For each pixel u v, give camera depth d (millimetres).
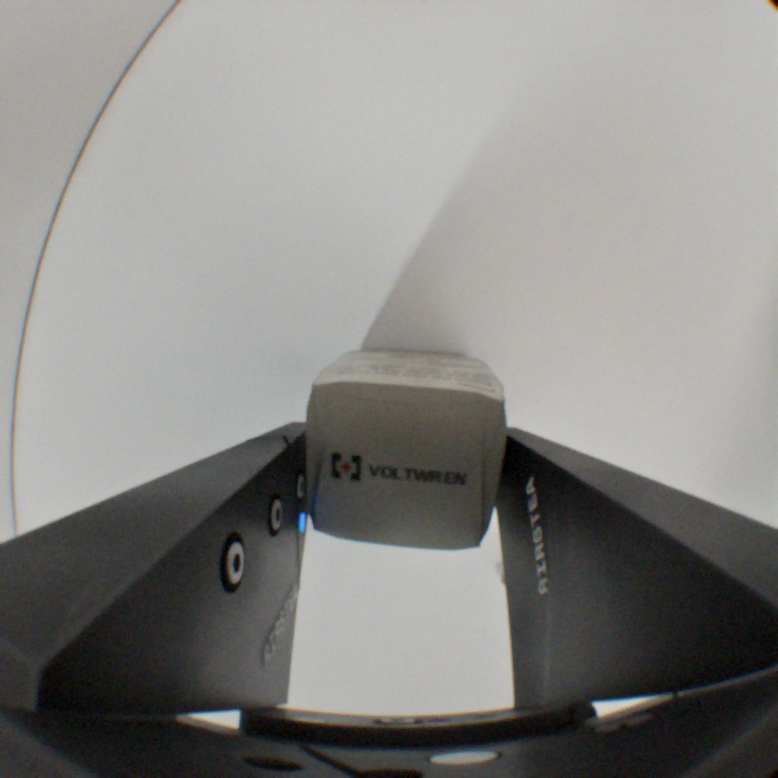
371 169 125
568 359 130
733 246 107
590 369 130
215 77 121
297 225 133
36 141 105
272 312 142
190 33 116
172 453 163
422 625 166
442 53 109
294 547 80
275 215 133
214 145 129
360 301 136
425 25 106
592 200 115
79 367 163
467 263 128
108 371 160
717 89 87
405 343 137
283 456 72
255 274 139
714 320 116
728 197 102
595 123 107
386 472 87
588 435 135
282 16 111
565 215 119
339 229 131
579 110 107
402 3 104
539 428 137
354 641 175
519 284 127
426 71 112
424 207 126
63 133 117
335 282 136
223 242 138
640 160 107
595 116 106
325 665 184
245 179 131
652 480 51
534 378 134
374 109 119
